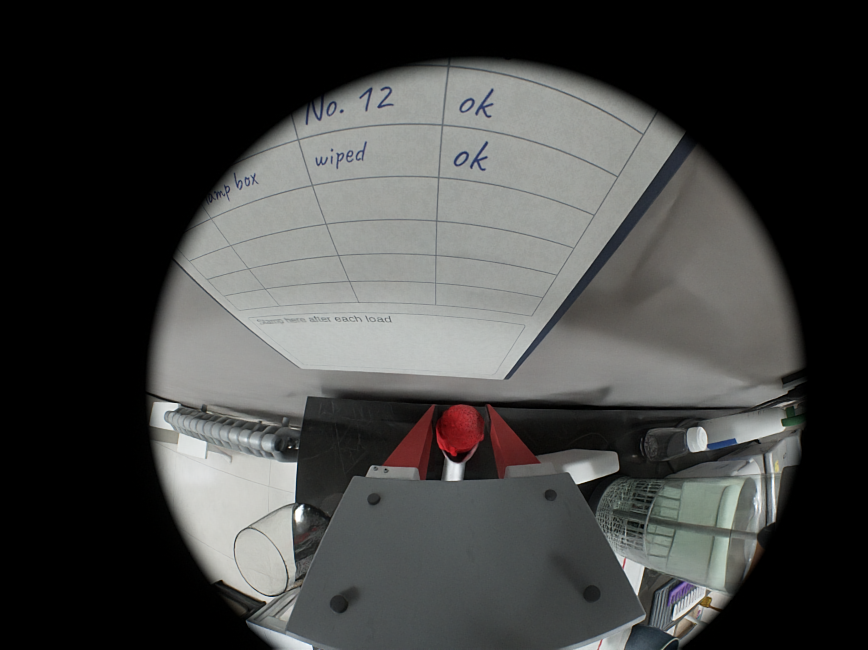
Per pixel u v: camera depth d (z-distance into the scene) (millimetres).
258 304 56
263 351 134
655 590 198
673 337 115
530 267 54
